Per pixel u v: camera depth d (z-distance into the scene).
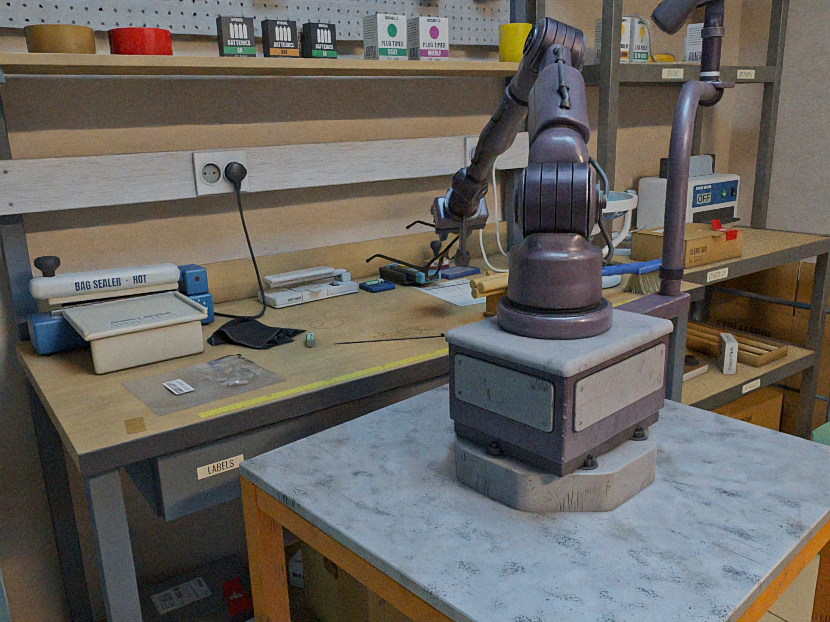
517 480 0.752
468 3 1.799
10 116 1.306
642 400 0.806
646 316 0.832
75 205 1.294
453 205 1.252
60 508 1.441
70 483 1.501
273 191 1.635
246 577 1.572
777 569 0.662
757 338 2.260
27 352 1.276
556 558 0.677
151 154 1.353
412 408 1.031
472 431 0.814
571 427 0.715
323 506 0.779
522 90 1.013
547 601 0.619
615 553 0.682
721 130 2.603
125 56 1.160
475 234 1.970
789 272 2.426
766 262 1.938
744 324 2.592
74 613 1.502
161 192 1.378
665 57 1.995
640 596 0.622
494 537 0.714
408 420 0.991
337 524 0.744
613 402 0.757
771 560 0.665
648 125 2.359
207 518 1.705
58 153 1.363
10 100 1.300
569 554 0.683
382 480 0.831
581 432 0.729
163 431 0.938
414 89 1.800
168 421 0.967
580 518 0.742
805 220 2.477
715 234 1.810
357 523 0.745
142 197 1.359
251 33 1.330
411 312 1.460
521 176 0.765
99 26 1.327
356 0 1.659
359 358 1.194
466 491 0.801
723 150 2.636
